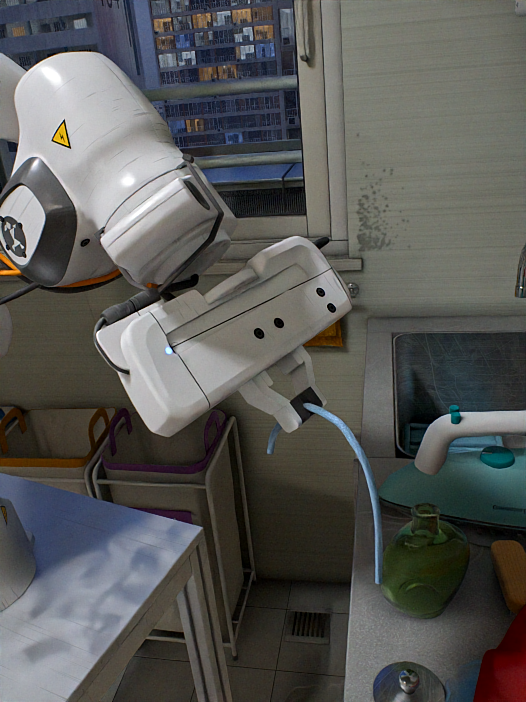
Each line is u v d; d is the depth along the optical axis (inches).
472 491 30.01
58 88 16.47
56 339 64.21
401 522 31.64
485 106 47.87
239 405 63.79
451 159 50.00
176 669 63.31
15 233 18.46
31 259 18.35
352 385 60.51
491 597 26.76
